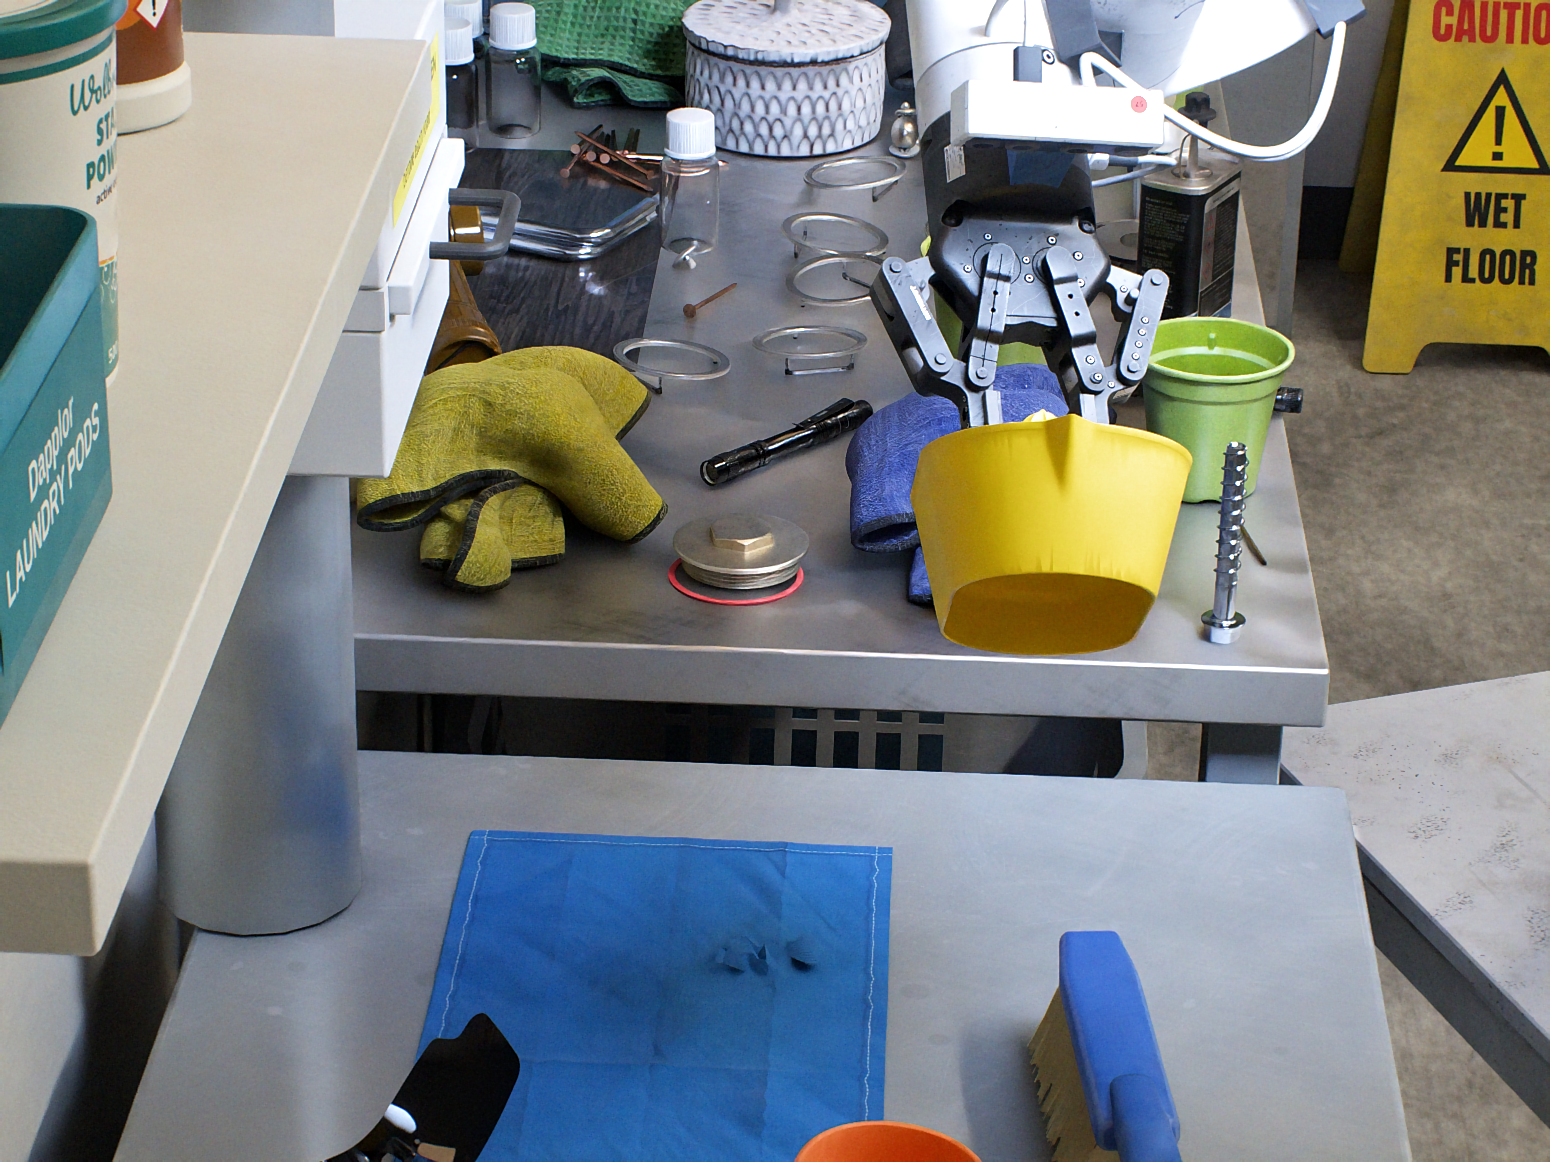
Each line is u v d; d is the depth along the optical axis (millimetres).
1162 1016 1816
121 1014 2019
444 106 1839
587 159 2710
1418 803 2253
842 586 2114
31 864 947
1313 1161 1710
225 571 1117
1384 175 4983
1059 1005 1767
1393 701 2369
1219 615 2055
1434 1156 3231
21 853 949
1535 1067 2048
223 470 1158
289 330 1259
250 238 1335
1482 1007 2096
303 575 1794
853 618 2078
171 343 1247
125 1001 2028
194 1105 1733
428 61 1535
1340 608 4174
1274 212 4766
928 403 2127
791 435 2263
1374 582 4235
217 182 1385
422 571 2121
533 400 2128
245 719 1814
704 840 1956
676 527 2179
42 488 1032
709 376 2349
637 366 2347
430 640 2049
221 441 1177
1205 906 1909
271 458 1191
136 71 1421
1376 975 1855
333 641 1824
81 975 1915
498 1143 1708
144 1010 2081
